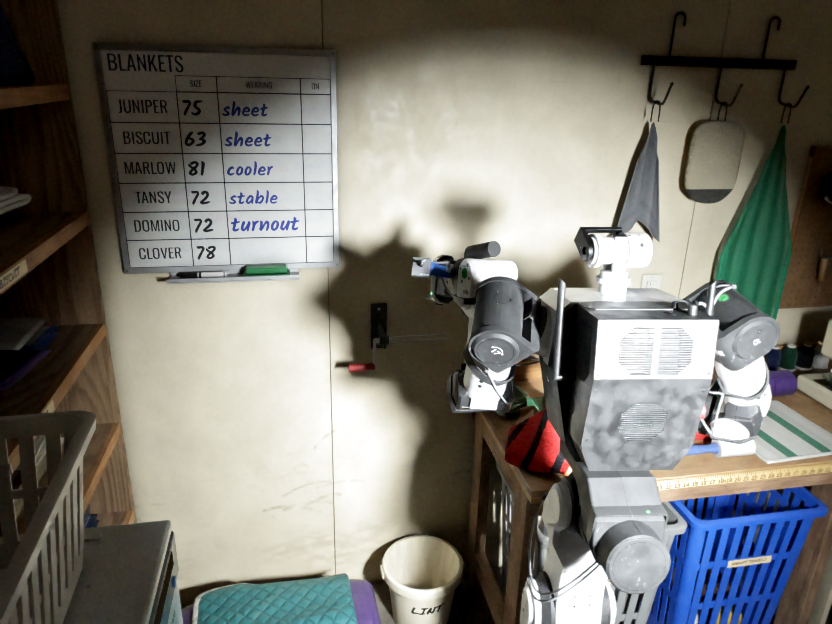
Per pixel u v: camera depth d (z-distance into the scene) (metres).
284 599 1.938
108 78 1.615
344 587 2.000
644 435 1.084
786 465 1.720
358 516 2.238
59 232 1.490
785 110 2.017
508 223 1.970
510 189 1.933
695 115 1.965
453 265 1.463
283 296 1.912
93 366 1.845
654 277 2.130
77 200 1.684
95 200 1.719
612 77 1.875
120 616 0.966
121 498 2.006
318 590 1.980
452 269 1.457
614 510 1.121
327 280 1.921
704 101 1.955
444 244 1.953
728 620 2.159
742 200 2.099
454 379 1.377
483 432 2.048
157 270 1.799
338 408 2.077
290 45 1.681
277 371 1.991
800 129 2.050
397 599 2.098
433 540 2.256
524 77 1.826
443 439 2.196
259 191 1.781
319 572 2.289
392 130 1.806
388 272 1.950
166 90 1.649
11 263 1.242
